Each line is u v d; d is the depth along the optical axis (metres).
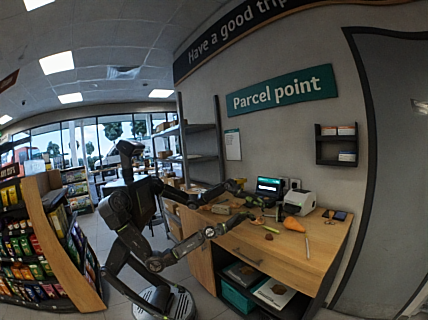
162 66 2.637
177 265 1.832
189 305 1.008
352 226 0.776
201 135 1.992
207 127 1.682
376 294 0.495
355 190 0.754
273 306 0.767
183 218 1.414
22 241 0.680
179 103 1.393
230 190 0.871
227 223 0.775
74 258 1.005
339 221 0.736
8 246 0.517
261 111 1.238
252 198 0.910
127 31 1.427
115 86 3.063
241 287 0.997
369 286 0.587
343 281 0.792
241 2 1.039
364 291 0.612
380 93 0.502
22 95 1.466
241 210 1.039
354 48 0.524
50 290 0.794
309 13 0.645
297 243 0.650
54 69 1.488
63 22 0.672
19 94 1.341
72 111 3.482
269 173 1.289
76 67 1.785
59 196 1.107
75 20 0.785
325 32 0.635
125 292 0.837
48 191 1.239
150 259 0.648
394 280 0.377
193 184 1.785
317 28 0.665
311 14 0.638
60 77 1.821
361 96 0.617
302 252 0.582
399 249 0.434
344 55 0.608
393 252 0.478
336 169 0.846
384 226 0.579
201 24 1.573
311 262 0.510
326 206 0.928
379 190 0.618
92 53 1.619
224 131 1.633
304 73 0.863
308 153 0.990
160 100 4.840
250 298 0.893
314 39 0.723
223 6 1.221
